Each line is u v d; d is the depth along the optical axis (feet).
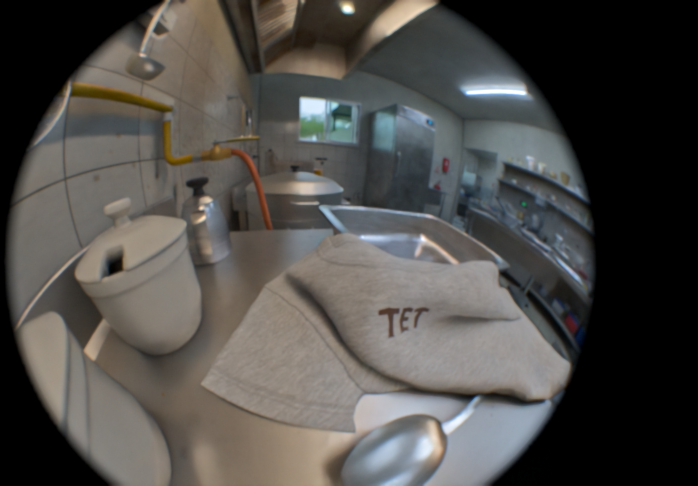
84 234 0.431
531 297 3.559
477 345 0.380
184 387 0.345
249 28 1.227
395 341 0.404
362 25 1.551
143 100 0.493
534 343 0.259
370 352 0.392
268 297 0.674
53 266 0.229
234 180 3.723
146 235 0.323
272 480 0.170
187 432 0.236
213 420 0.285
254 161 6.819
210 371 0.394
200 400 0.325
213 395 0.346
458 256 0.969
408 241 1.239
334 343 0.476
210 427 0.266
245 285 0.757
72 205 0.321
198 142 1.676
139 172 0.820
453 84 3.427
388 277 0.446
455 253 0.998
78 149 0.249
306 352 0.475
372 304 0.430
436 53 1.960
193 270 0.507
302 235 1.239
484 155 11.363
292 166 2.062
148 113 0.684
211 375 0.383
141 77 0.268
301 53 3.093
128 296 0.276
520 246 1.945
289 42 2.429
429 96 5.862
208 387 0.351
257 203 1.893
